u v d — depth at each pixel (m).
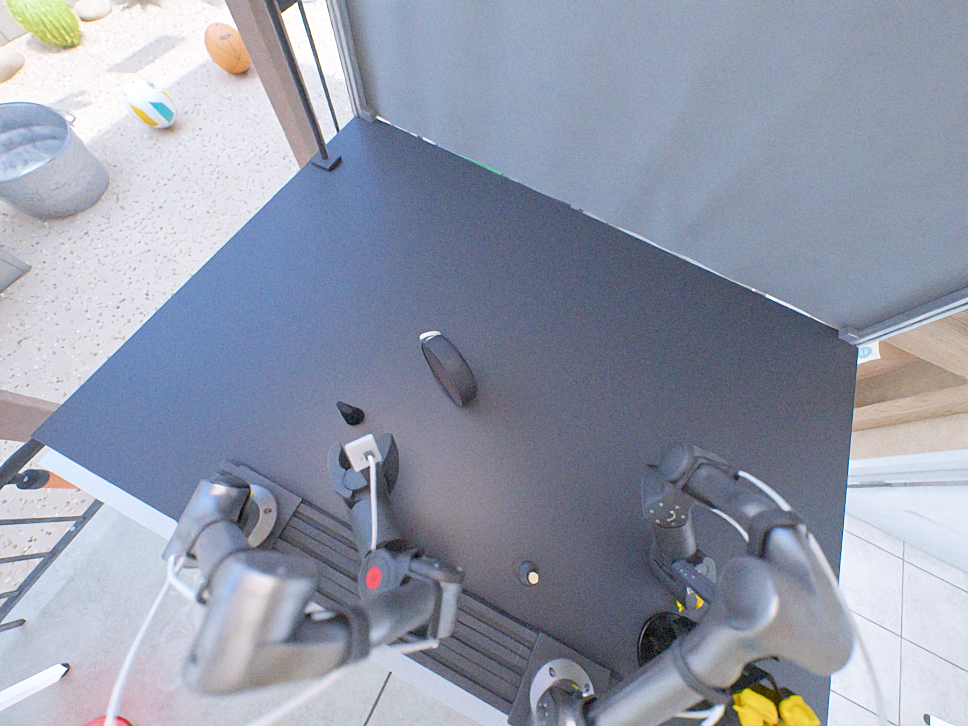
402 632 0.327
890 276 0.781
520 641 0.599
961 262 0.700
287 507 0.623
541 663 0.581
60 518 1.083
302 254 0.859
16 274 1.516
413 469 0.711
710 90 0.656
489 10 0.708
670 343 0.876
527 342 0.837
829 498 0.777
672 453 0.520
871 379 1.404
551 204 0.997
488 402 0.775
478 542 0.676
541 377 0.809
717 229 0.875
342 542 0.620
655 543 0.601
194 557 0.407
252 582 0.241
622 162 0.841
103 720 1.047
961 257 0.693
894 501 1.287
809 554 0.319
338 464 0.564
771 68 0.598
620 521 0.716
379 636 0.287
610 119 0.775
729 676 0.326
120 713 1.082
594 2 0.624
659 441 0.784
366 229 0.904
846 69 0.560
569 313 0.877
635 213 0.936
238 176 1.834
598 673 0.584
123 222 1.678
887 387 1.330
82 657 1.119
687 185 0.819
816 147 0.658
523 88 0.800
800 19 0.541
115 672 1.114
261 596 0.240
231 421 0.708
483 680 0.571
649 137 0.768
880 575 1.456
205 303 0.790
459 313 0.846
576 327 0.865
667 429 0.796
